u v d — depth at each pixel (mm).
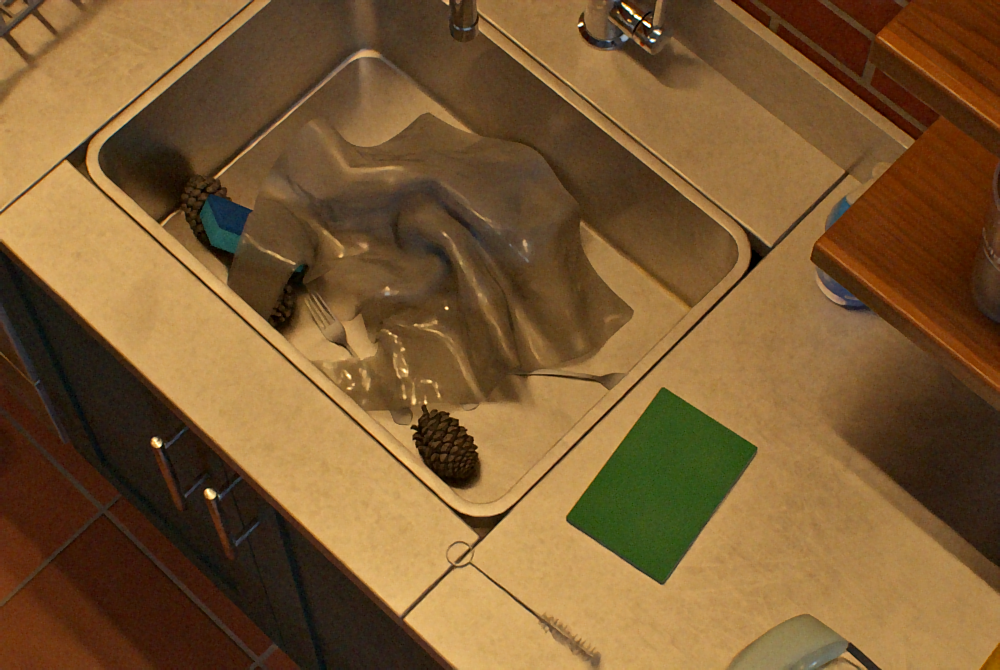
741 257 1845
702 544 1728
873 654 1686
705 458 1752
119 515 2702
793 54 1818
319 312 2043
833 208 1758
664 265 2015
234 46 1974
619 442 1769
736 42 1864
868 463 1758
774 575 1716
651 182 1905
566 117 1944
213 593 2655
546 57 1937
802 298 1826
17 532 2694
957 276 1476
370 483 1755
